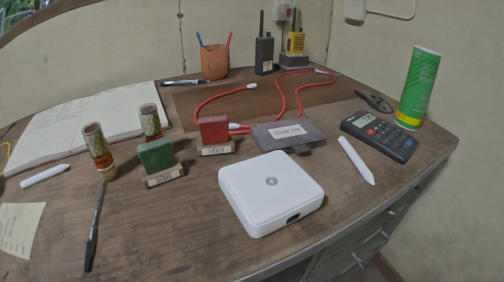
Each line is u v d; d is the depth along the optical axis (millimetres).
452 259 495
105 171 267
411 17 508
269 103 501
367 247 539
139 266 186
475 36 335
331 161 334
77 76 535
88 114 430
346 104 517
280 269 215
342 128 407
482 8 263
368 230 424
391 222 523
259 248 214
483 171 399
